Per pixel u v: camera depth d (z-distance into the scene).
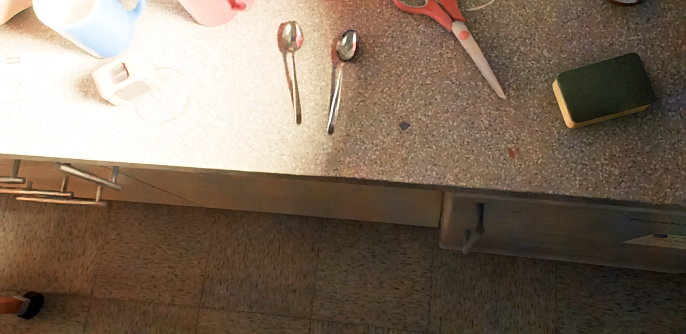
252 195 1.243
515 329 1.510
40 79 0.819
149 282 1.665
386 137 0.736
